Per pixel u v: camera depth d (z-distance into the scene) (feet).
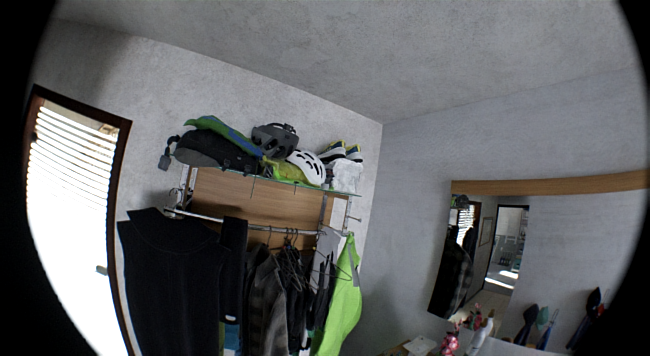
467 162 3.008
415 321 2.679
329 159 3.651
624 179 0.635
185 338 1.282
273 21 2.209
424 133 4.003
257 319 2.059
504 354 1.137
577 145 1.410
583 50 1.008
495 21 1.444
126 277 1.111
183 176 2.017
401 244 3.682
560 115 1.692
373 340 3.173
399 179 4.276
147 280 1.249
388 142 4.905
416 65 2.627
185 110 2.841
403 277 3.339
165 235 1.506
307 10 1.989
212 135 2.305
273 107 3.742
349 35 2.325
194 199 2.740
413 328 2.632
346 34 2.315
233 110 3.322
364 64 2.888
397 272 3.501
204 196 2.841
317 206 3.944
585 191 1.153
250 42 2.673
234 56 3.078
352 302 2.873
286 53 2.895
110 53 1.919
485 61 2.079
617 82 0.773
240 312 2.045
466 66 2.313
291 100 3.957
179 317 1.377
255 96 3.565
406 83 3.149
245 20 2.194
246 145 2.559
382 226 4.288
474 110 3.082
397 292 3.298
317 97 4.286
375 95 3.790
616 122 0.839
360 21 2.053
